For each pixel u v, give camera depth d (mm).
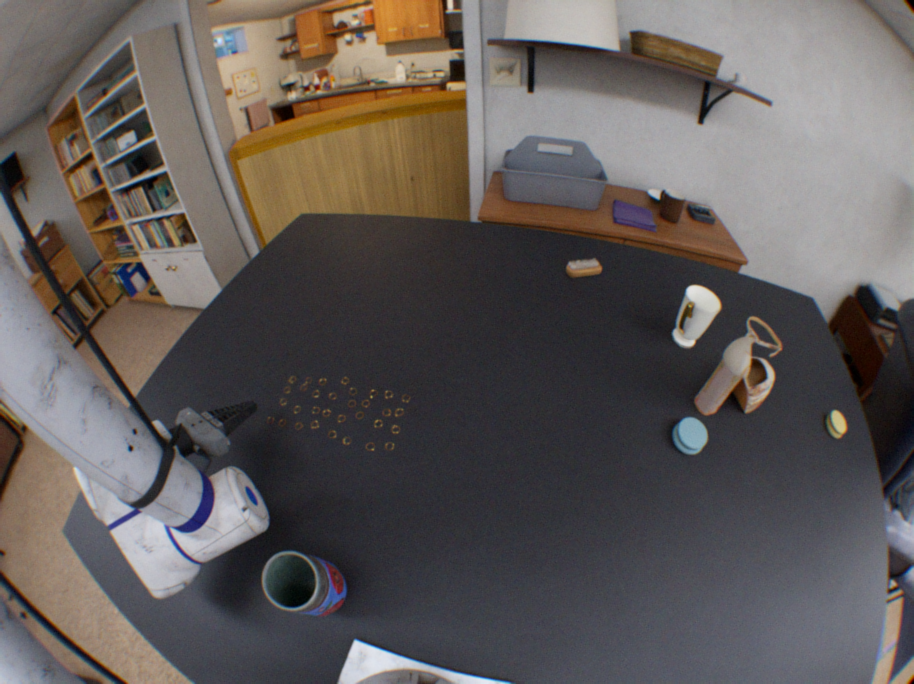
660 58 696
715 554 389
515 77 1050
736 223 1185
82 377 182
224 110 1380
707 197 1161
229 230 1818
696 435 511
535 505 494
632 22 763
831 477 403
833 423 458
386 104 1618
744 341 443
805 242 1076
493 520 484
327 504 509
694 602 346
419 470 547
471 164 1356
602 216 1066
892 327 863
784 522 384
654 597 368
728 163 1017
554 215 1070
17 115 696
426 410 623
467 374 671
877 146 514
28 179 1243
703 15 624
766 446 493
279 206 1678
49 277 131
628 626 347
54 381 149
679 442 521
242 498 366
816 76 530
